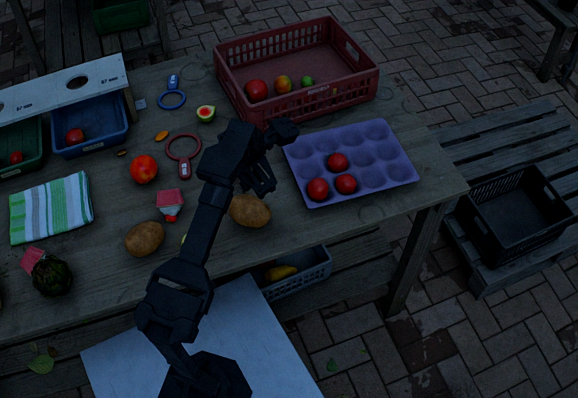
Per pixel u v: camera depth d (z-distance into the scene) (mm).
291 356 1157
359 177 1255
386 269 1792
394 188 1271
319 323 1929
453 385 1771
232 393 1081
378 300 1986
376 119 1372
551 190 1934
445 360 1830
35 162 1275
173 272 771
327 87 1334
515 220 2021
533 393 1735
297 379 1125
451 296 1991
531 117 2414
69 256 1154
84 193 1227
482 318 1927
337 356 1849
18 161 1282
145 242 1111
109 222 1212
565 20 2433
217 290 1258
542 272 2045
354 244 1854
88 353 1153
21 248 1165
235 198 1175
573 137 2329
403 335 1895
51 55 2544
